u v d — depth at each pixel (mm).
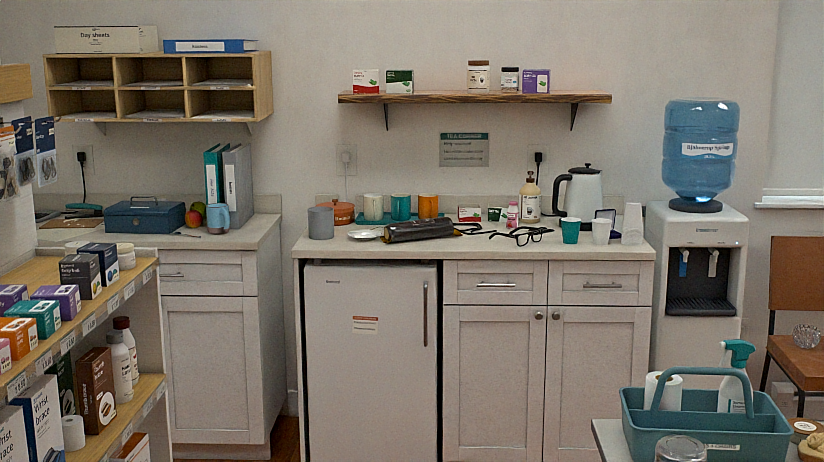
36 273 2000
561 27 3426
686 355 3319
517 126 3520
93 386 1850
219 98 3535
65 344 1610
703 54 3427
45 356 1530
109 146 3605
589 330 3100
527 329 3108
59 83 3347
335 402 3204
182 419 3361
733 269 3308
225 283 3223
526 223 3432
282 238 3664
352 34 3464
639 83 3462
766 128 3482
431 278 3083
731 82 3447
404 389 3182
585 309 3076
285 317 3743
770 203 3533
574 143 3526
